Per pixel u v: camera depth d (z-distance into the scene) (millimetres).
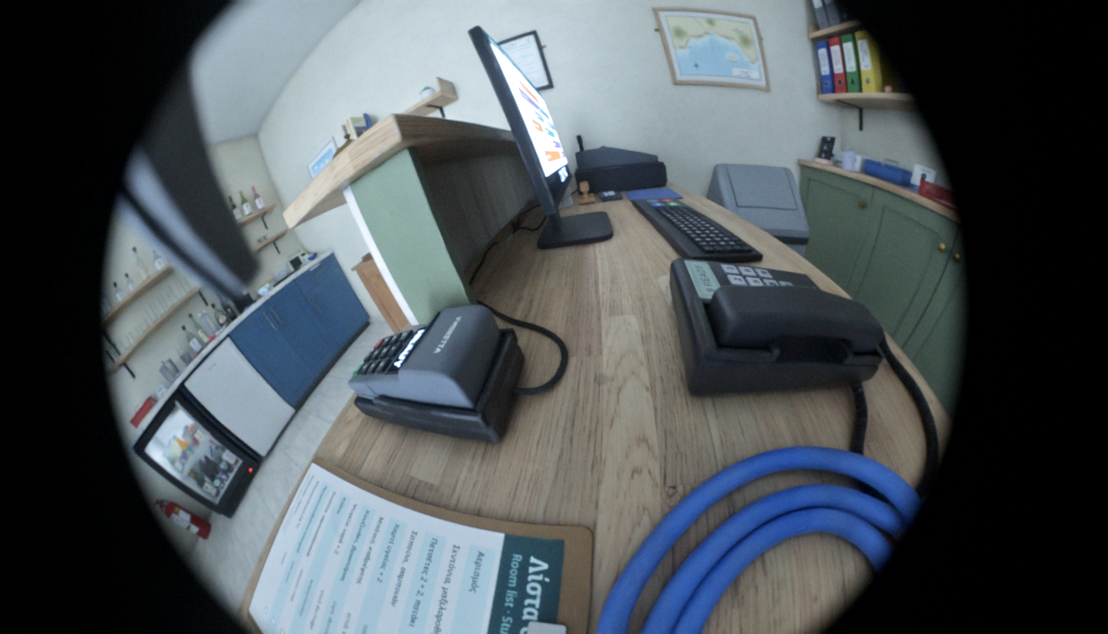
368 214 273
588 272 381
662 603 55
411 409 172
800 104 546
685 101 811
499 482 153
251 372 981
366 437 208
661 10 514
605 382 207
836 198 565
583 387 209
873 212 354
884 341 77
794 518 56
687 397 168
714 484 98
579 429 176
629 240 448
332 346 1765
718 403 152
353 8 532
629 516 111
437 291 332
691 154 974
